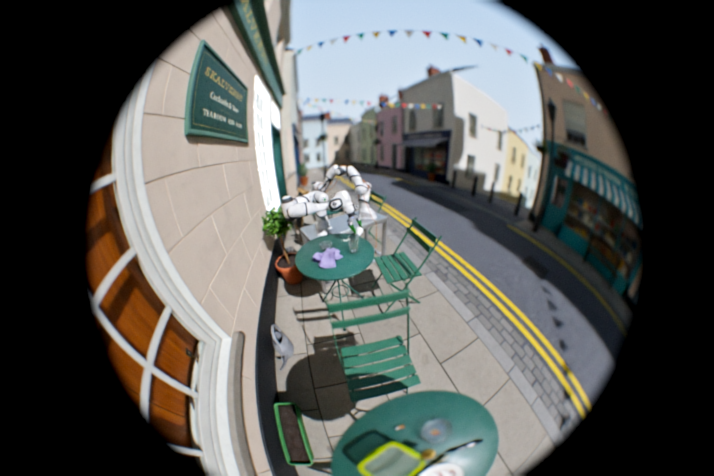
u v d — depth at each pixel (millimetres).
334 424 630
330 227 1619
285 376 922
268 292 1433
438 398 363
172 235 336
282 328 1328
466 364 950
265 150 2091
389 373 673
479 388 724
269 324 1212
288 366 1006
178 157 311
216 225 717
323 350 1177
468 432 203
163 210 275
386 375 664
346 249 1221
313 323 1414
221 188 775
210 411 194
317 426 599
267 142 2113
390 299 726
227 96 538
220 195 767
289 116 4944
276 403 622
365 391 590
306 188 7174
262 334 1003
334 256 1087
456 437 202
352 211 1213
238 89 647
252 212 1373
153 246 246
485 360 925
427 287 1797
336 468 142
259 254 1438
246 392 479
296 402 745
